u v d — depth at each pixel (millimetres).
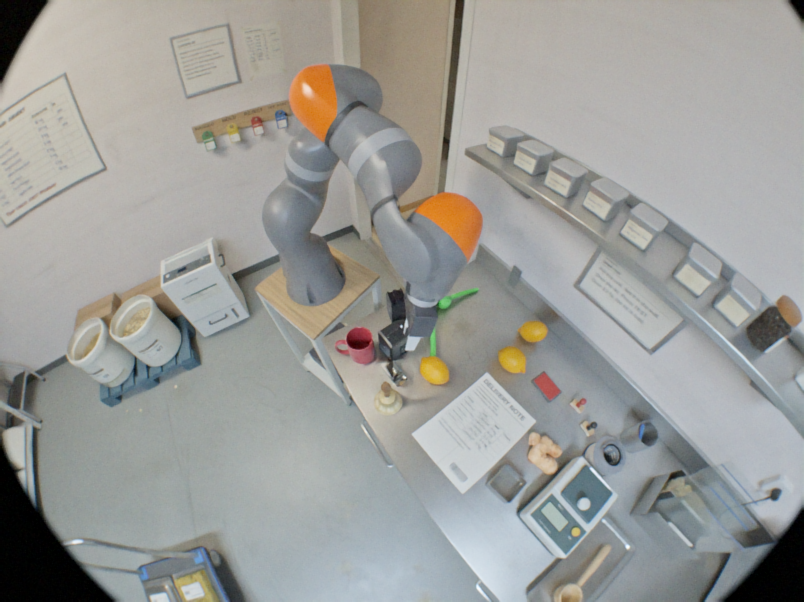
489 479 657
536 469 670
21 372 1053
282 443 1381
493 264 1123
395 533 1116
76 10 550
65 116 806
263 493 1182
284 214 786
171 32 952
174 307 1672
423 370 819
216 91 1294
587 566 472
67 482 858
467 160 1034
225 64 1227
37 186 847
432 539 1101
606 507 522
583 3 467
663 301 600
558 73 610
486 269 1174
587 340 857
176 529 939
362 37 1563
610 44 474
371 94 574
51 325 1230
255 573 887
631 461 659
